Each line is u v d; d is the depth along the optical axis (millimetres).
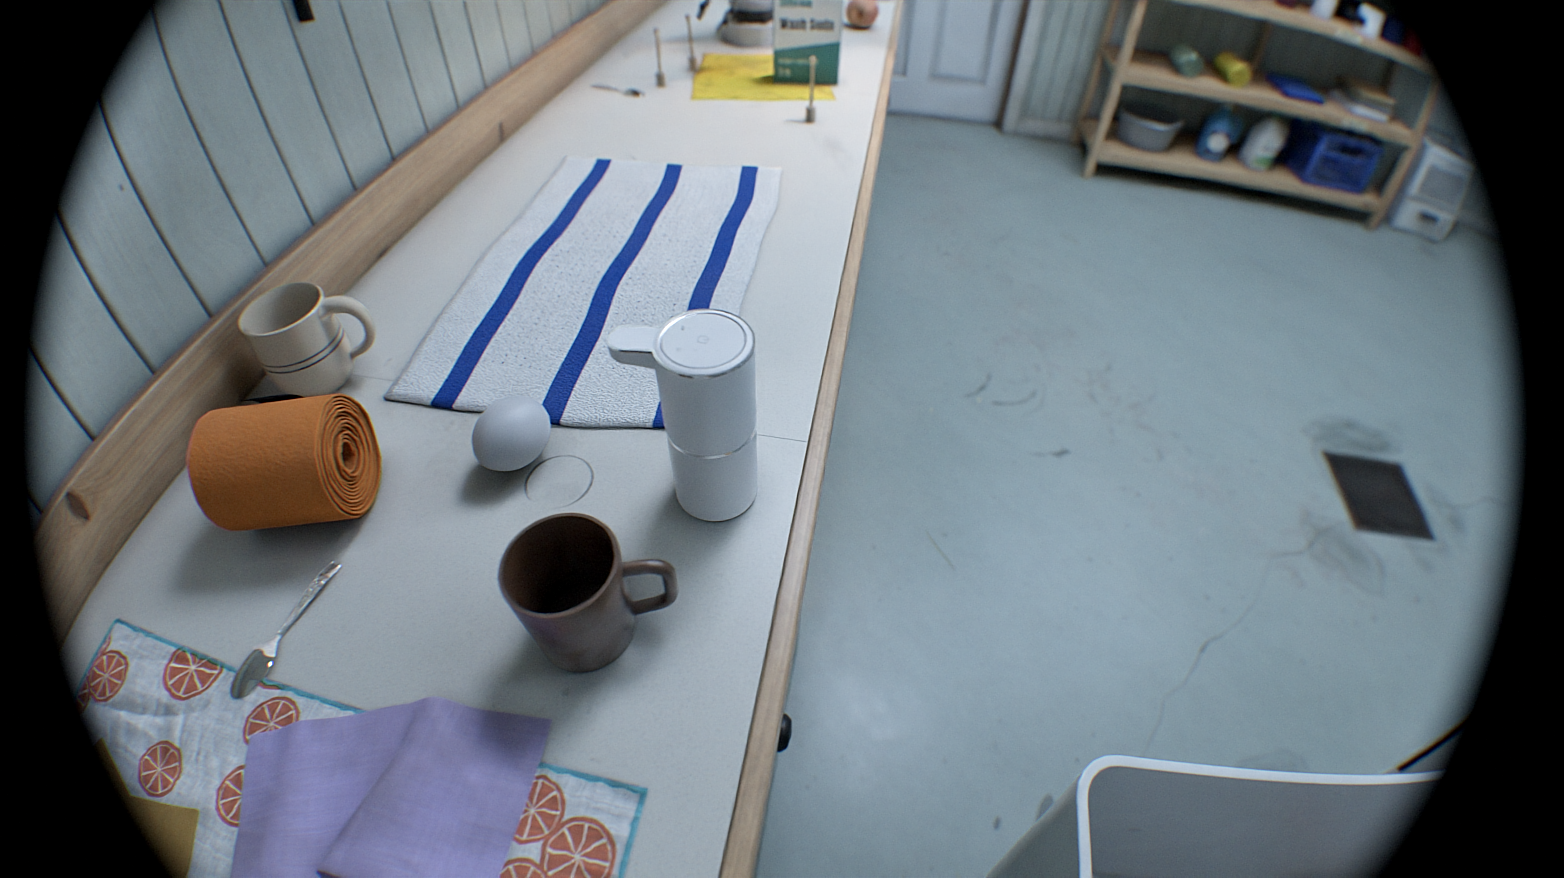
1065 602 1501
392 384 677
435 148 923
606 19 1390
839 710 1334
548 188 968
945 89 3271
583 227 893
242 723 436
